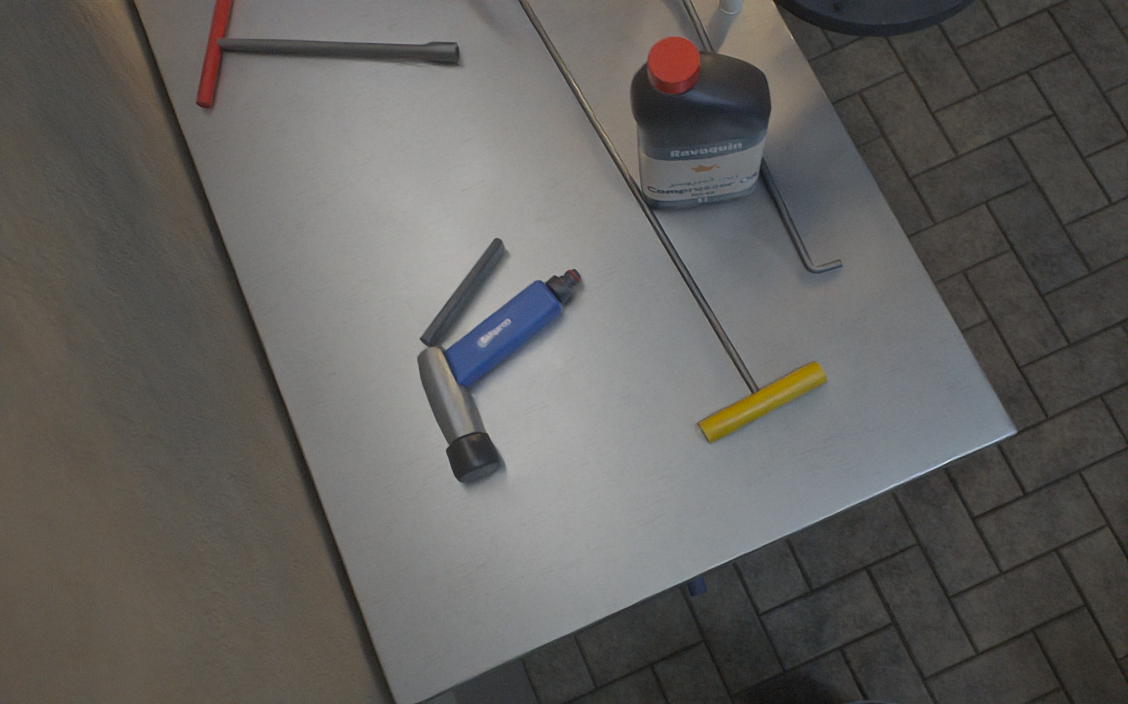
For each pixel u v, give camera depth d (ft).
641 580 3.030
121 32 3.490
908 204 6.321
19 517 1.642
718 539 3.039
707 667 5.778
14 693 1.437
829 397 3.111
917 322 3.142
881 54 6.576
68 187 2.440
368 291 3.324
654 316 3.220
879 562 5.851
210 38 3.545
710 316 3.158
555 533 3.085
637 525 3.069
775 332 3.173
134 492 2.079
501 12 3.525
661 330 3.207
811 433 3.089
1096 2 6.533
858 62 6.577
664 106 2.668
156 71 3.721
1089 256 6.145
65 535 1.754
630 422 3.146
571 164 3.368
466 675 3.009
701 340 3.188
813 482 3.054
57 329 2.062
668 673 5.787
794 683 5.718
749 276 3.224
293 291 3.347
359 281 3.335
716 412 3.130
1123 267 6.113
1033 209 6.246
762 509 3.048
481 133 3.423
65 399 1.967
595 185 3.343
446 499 3.139
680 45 2.597
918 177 6.362
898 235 3.213
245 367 3.184
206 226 3.462
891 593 5.786
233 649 2.208
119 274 2.515
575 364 3.205
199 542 2.279
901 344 3.130
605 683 5.813
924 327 3.136
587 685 5.813
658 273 3.252
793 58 3.389
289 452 3.239
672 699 5.753
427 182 3.398
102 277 2.404
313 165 3.449
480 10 3.534
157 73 3.723
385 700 3.088
